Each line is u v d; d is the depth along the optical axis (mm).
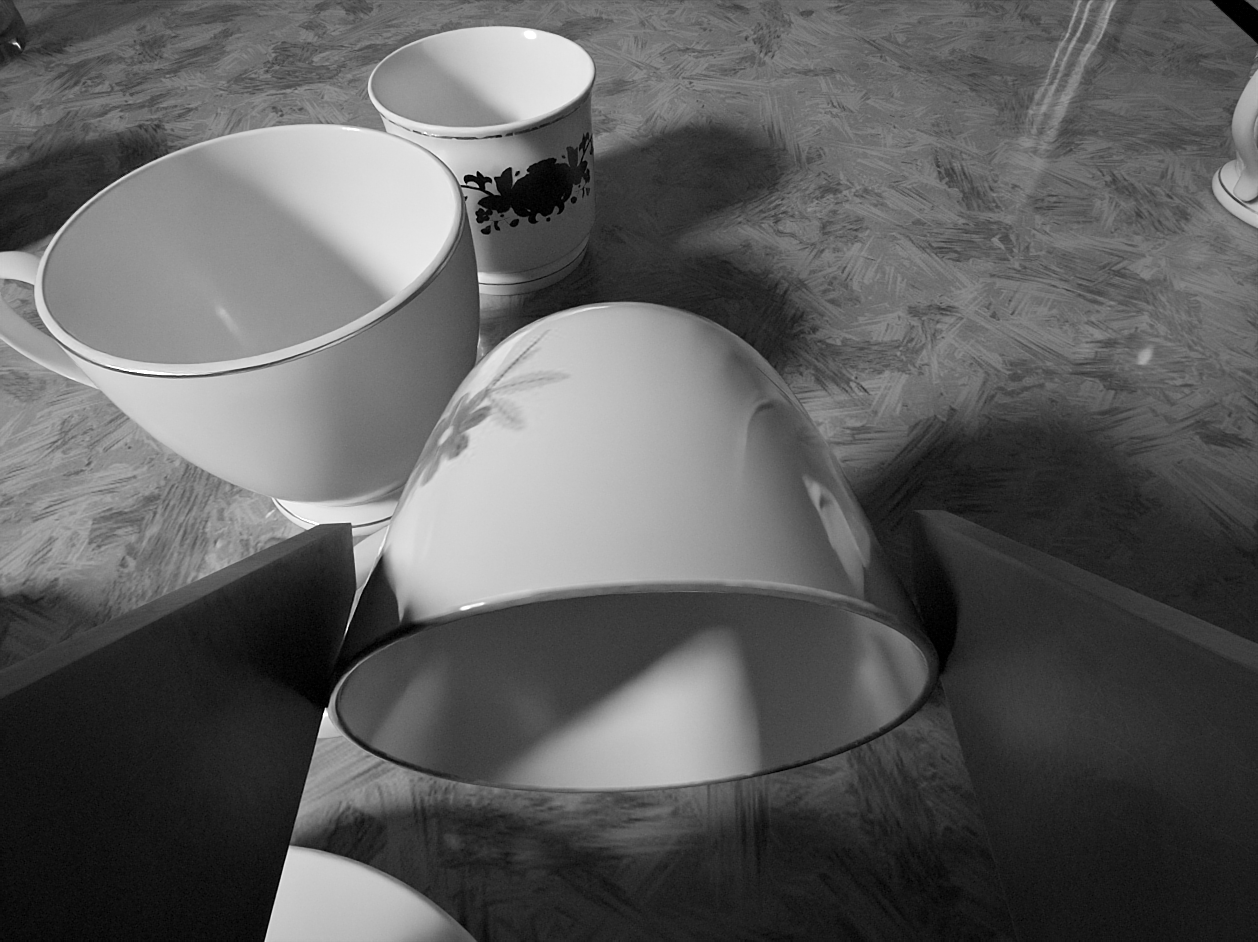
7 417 253
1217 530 223
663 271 300
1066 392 258
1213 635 51
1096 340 275
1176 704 51
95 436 247
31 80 412
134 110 388
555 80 278
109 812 54
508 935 159
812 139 365
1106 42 437
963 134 368
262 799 76
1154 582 212
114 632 57
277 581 81
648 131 370
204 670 66
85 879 51
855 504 94
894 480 235
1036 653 70
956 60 420
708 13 461
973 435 246
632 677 145
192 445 160
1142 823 55
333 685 85
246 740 73
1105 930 60
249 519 226
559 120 237
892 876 166
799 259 305
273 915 139
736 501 78
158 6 476
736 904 163
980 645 82
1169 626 53
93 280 176
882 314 284
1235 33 448
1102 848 60
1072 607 64
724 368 99
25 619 205
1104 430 247
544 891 164
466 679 130
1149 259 306
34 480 236
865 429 248
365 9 468
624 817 174
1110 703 59
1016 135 368
